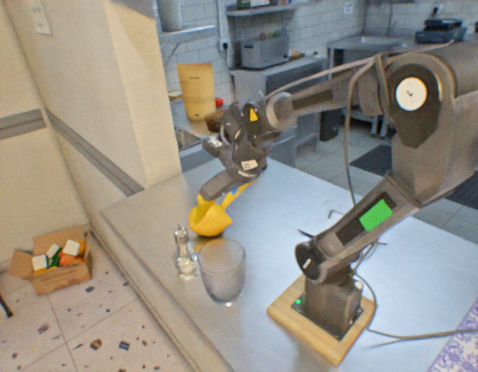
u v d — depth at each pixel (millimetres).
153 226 796
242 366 481
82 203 2308
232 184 597
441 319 517
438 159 255
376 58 258
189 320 569
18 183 2005
